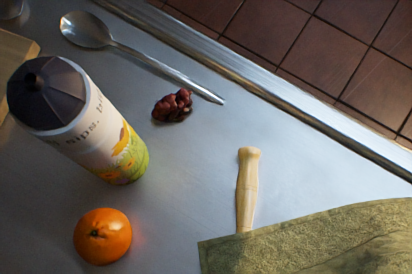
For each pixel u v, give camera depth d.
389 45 1.526
